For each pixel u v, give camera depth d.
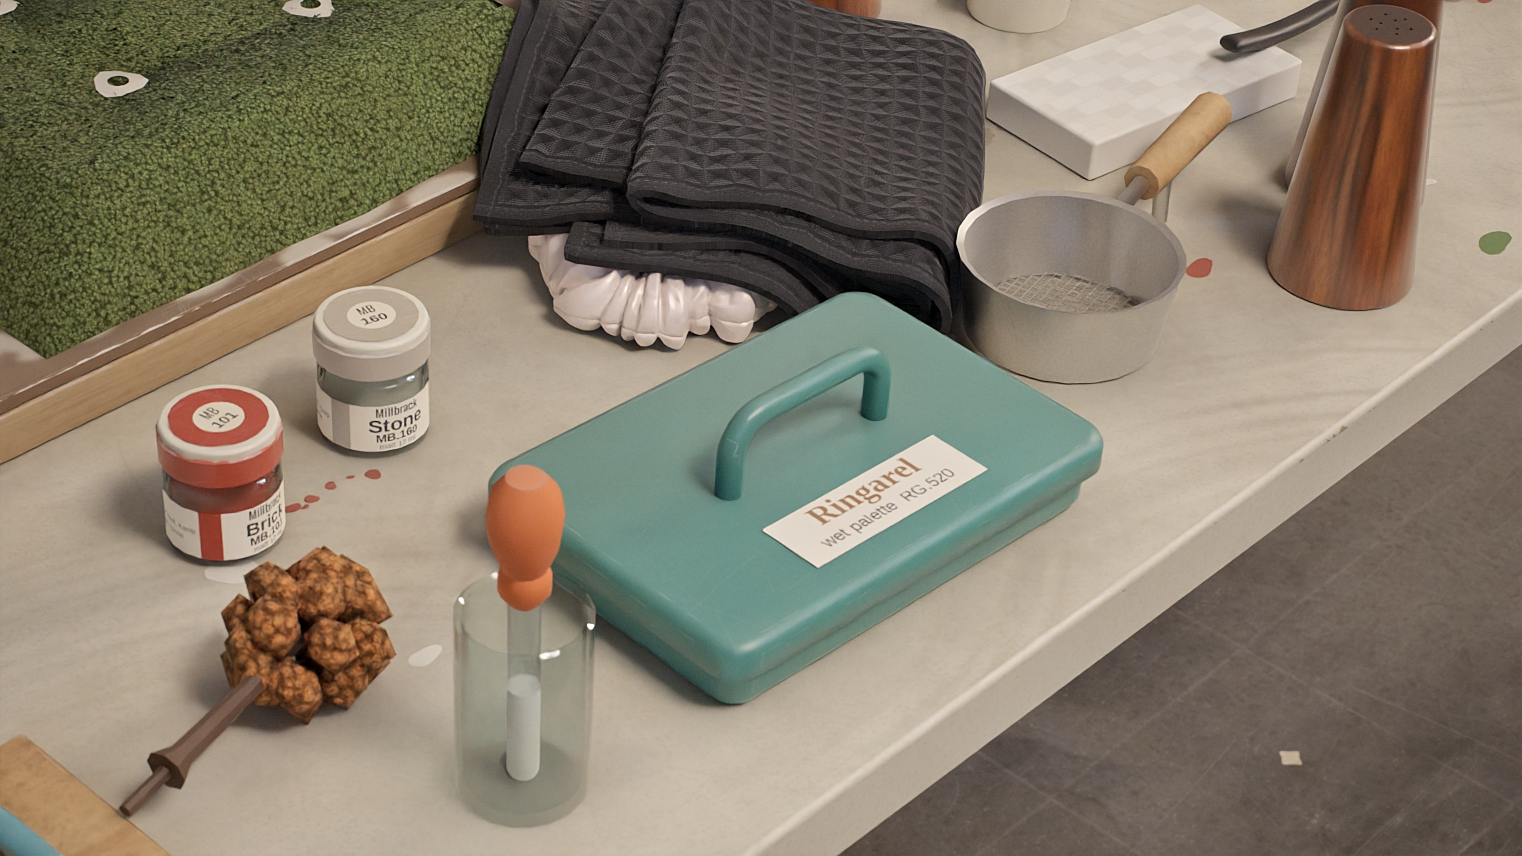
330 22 0.959
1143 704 1.997
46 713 0.758
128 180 0.878
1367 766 1.958
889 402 0.850
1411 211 0.941
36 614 0.790
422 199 0.932
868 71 1.008
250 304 0.892
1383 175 0.927
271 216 0.902
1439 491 2.220
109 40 0.940
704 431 0.833
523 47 0.967
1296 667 2.039
